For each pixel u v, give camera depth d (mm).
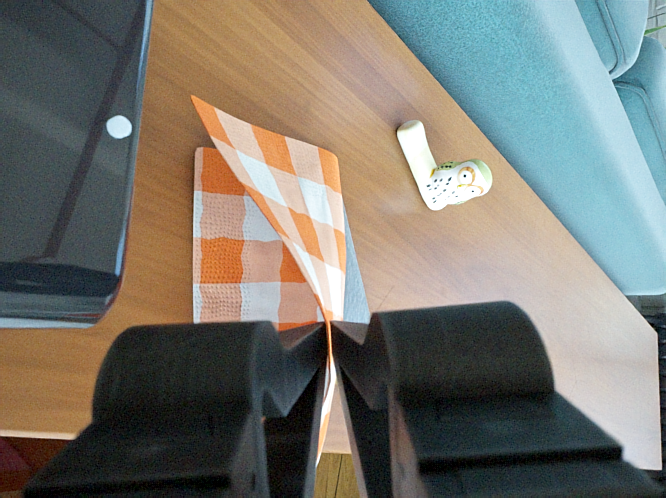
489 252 411
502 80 404
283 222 149
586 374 598
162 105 190
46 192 89
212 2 213
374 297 284
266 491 56
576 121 458
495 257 420
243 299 210
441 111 366
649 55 568
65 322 97
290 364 75
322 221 194
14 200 84
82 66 96
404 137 309
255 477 52
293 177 188
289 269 223
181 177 194
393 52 322
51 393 153
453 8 341
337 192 217
